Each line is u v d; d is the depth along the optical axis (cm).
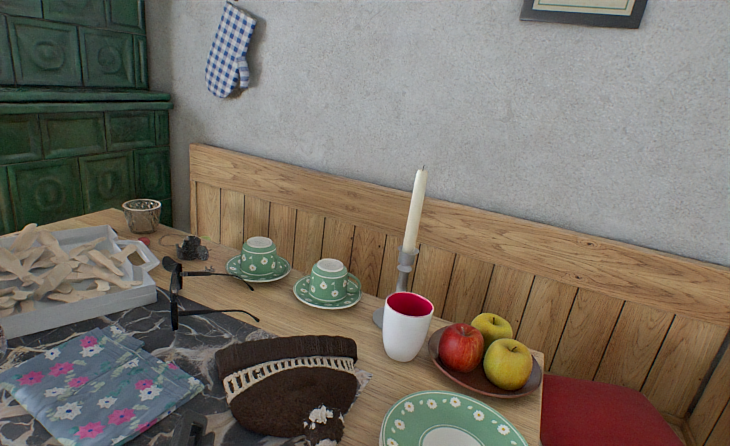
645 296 104.8
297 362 65.0
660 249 106.4
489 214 115.7
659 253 102.1
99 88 142.5
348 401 59.6
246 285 91.1
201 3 143.0
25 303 74.3
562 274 111.7
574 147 108.1
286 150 145.0
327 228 139.8
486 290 122.5
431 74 117.9
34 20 122.0
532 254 113.5
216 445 53.1
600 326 112.1
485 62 111.4
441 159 123.4
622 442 88.2
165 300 81.8
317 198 137.3
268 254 91.8
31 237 84.4
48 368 60.5
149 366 63.3
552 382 105.1
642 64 97.7
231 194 153.2
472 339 69.9
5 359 62.3
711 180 98.2
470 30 110.8
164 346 69.3
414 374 70.6
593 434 89.5
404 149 127.2
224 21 135.1
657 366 108.9
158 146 161.3
